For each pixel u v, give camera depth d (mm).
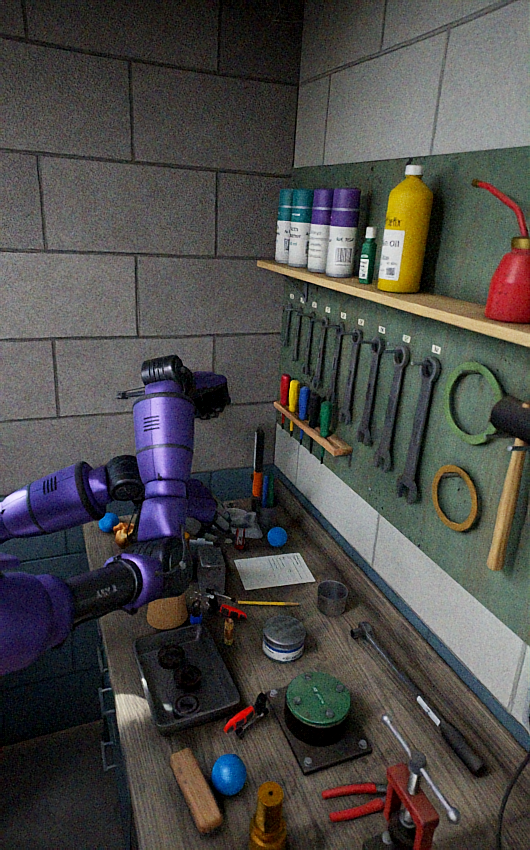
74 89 1569
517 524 1045
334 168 1543
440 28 1193
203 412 1625
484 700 1222
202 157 1742
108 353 1829
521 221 899
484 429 1100
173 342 1894
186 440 1300
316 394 1658
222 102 1713
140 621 1492
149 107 1647
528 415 933
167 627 1466
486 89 1090
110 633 1447
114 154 1653
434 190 1183
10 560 768
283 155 1828
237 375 2019
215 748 1163
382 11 1368
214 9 1629
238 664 1372
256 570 1720
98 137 1625
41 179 1608
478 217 1076
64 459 1892
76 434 1879
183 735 1186
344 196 1344
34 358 1755
